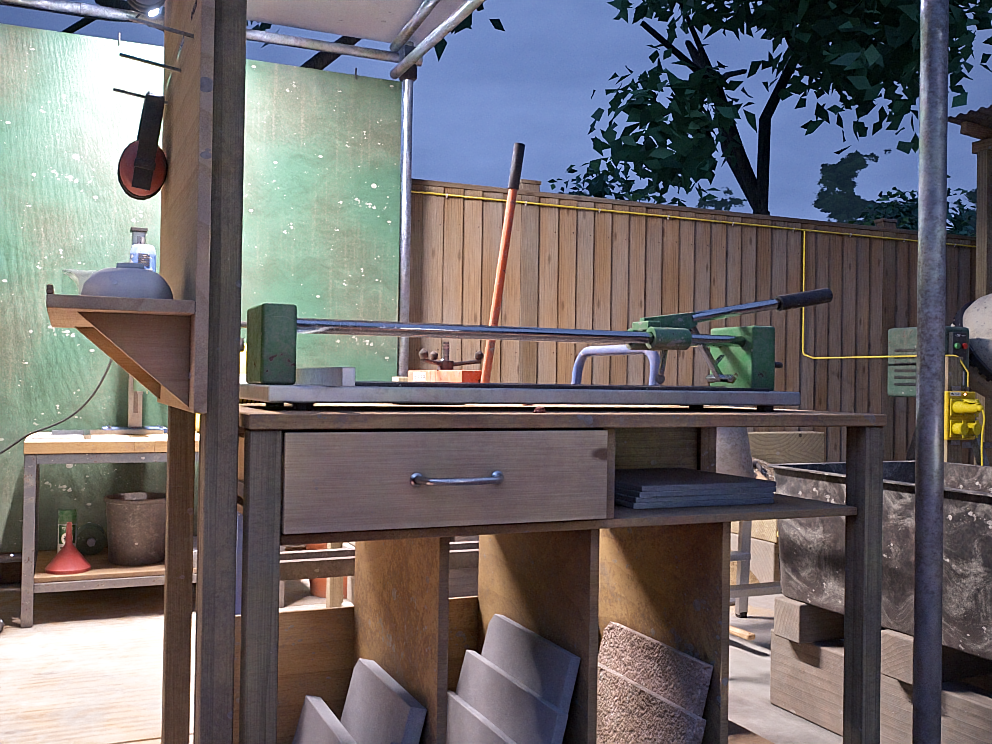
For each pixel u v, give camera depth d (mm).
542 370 4911
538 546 1778
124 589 3865
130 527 3534
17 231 3865
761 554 4079
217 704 1322
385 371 4472
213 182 1323
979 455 4875
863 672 1767
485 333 1686
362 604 1870
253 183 4238
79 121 3958
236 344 1334
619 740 1838
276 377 1517
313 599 3744
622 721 1846
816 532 2413
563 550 1689
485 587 1995
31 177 3885
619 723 1853
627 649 1932
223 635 1326
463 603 2018
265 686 1335
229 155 1331
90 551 3732
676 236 5234
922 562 1742
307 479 1355
